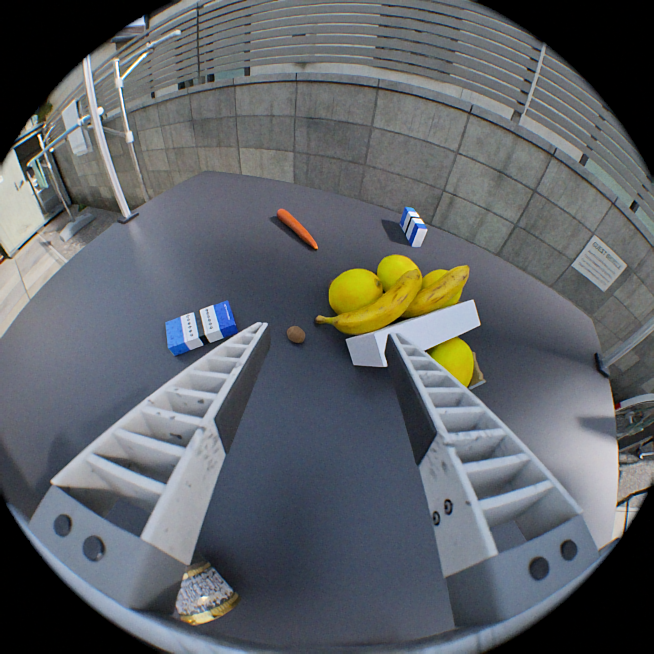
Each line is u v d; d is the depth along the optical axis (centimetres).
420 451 5.4
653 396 51.8
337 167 107.3
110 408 25.9
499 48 33.2
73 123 90.4
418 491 24.4
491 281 49.7
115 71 41.2
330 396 31.2
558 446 26.8
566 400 32.1
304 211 58.8
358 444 27.7
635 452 81.7
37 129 107.5
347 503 23.4
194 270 43.1
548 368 36.3
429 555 19.3
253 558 18.6
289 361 33.7
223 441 5.3
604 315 82.5
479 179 81.3
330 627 13.6
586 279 79.4
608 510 16.7
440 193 95.6
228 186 67.9
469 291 46.3
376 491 24.4
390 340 9.5
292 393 31.0
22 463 15.5
